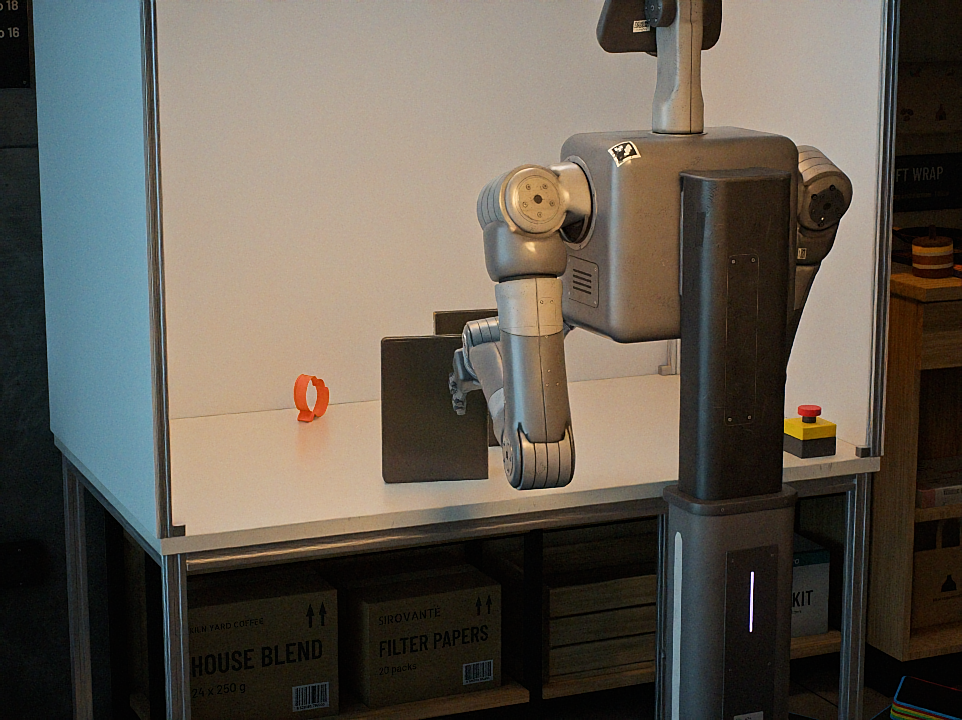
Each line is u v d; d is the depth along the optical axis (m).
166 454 3.159
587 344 4.230
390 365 3.444
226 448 3.713
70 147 3.501
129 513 3.350
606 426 3.868
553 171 2.887
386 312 4.052
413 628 4.324
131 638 4.399
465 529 3.390
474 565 4.656
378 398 4.078
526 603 4.396
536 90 4.086
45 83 3.642
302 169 3.935
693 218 2.798
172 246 3.866
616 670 4.521
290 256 3.957
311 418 3.911
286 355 3.990
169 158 3.834
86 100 3.368
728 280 2.788
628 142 2.839
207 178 3.868
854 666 3.728
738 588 2.863
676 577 2.893
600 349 4.244
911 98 4.777
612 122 4.161
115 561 4.324
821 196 3.022
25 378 4.216
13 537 4.265
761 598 2.881
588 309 2.921
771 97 3.890
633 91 4.166
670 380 4.245
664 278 2.870
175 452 3.686
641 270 2.853
